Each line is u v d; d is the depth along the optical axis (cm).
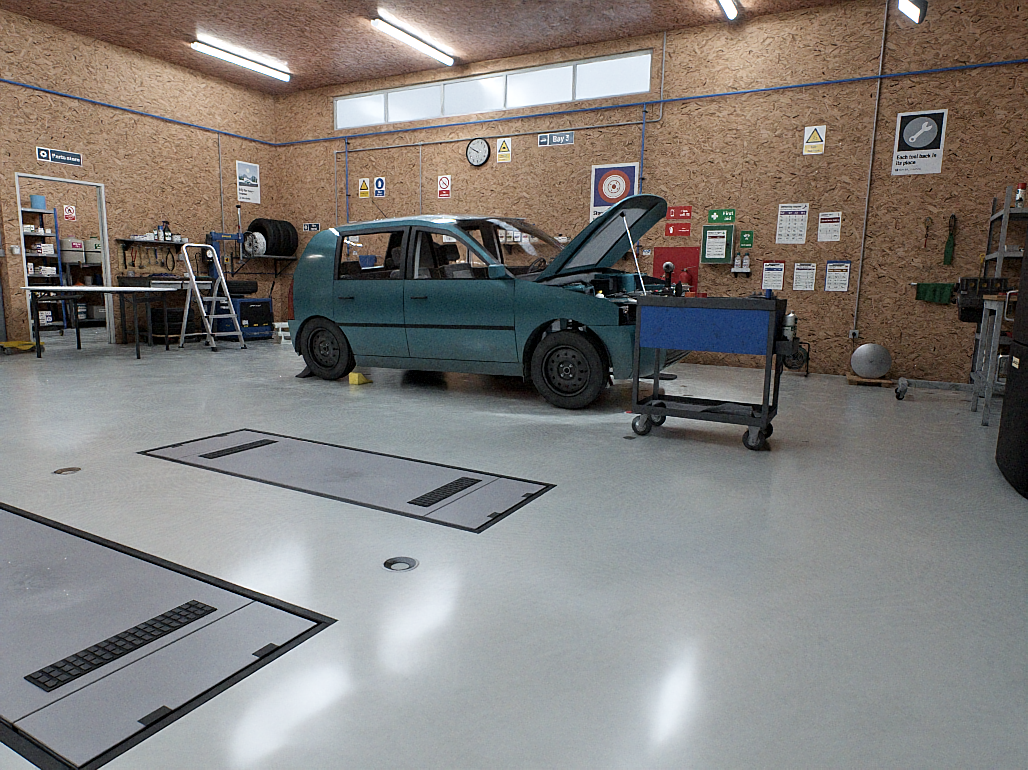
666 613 187.3
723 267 745.2
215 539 232.8
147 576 203.4
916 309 660.9
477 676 155.7
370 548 227.9
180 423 411.7
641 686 153.1
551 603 191.7
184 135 916.1
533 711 143.4
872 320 680.8
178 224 920.4
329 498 278.3
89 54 799.3
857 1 651.7
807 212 696.9
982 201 624.1
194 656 161.5
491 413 462.6
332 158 998.9
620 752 131.5
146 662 158.5
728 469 334.6
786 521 262.4
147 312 831.5
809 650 169.8
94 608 183.4
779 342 360.0
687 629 178.8
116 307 855.8
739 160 722.7
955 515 273.5
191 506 265.3
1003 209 556.2
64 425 399.9
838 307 694.4
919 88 636.5
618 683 154.1
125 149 847.3
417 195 933.0
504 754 130.3
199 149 937.9
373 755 129.2
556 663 161.6
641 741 134.8
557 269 496.5
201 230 952.3
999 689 154.9
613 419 450.9
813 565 221.6
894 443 398.2
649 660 163.8
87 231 1126.7
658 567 217.5
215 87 950.9
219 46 821.6
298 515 257.9
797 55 682.8
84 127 802.0
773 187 709.7
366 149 963.3
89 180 812.6
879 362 625.5
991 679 158.8
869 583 208.9
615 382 618.0
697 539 242.0
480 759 128.8
